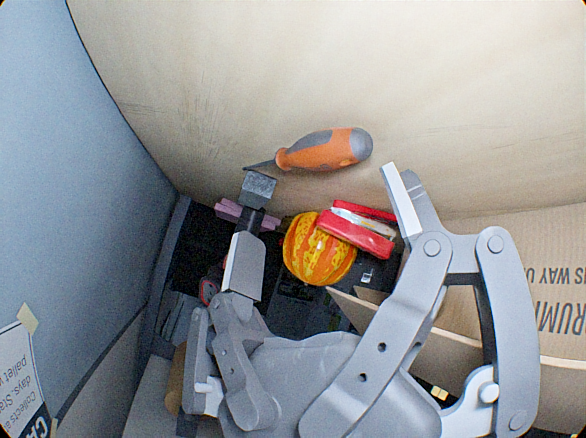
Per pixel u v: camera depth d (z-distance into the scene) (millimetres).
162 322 1175
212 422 382
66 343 141
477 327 122
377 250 234
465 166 109
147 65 99
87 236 194
